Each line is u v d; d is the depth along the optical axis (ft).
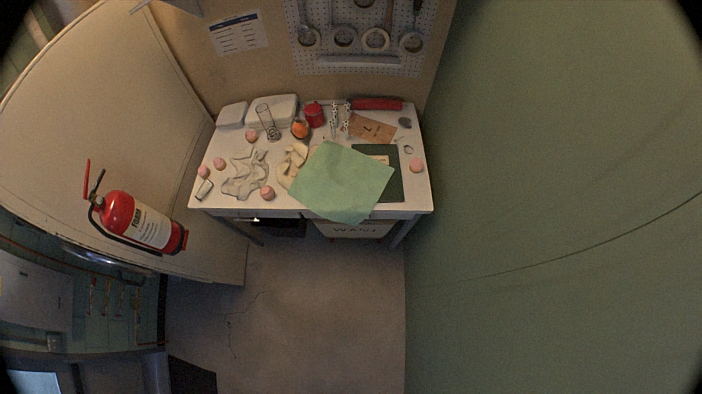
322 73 2.991
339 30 2.159
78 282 1.825
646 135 0.309
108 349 2.118
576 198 0.834
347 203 2.764
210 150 3.168
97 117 1.085
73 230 0.908
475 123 2.003
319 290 5.138
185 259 2.935
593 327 0.570
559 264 0.944
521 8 0.860
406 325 4.714
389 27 2.168
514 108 1.340
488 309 1.692
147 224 1.708
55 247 1.325
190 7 1.427
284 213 3.096
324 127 3.303
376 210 2.783
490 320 1.624
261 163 3.019
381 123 3.328
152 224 1.788
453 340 2.292
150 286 4.230
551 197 1.051
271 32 2.273
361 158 3.000
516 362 1.122
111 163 1.435
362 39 2.247
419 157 3.101
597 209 0.676
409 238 4.969
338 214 2.805
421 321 3.657
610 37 0.305
